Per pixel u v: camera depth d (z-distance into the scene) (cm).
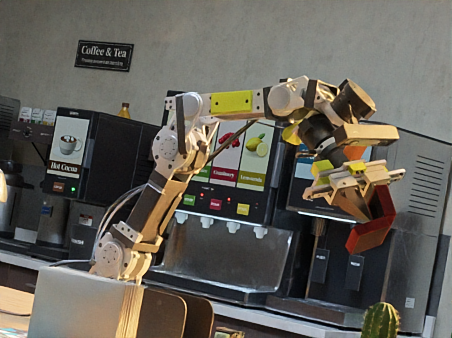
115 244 246.1
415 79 515.9
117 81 616.8
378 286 473.3
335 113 226.4
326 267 479.4
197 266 518.8
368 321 213.6
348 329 464.7
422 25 517.3
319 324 463.7
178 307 221.1
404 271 479.0
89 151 544.3
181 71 592.7
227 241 511.2
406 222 476.3
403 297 480.4
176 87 593.2
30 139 616.9
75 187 545.4
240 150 487.0
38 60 652.7
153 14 608.3
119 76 616.4
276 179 475.7
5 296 288.5
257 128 483.5
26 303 281.0
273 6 565.0
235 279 506.2
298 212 489.9
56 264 247.8
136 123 564.8
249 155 484.1
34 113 622.9
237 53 573.9
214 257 514.1
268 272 496.9
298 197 474.2
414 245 482.1
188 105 241.1
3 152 643.7
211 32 584.8
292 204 475.4
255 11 570.8
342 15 541.9
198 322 227.0
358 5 537.6
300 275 495.2
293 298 485.5
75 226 531.5
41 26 654.7
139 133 566.9
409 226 478.1
